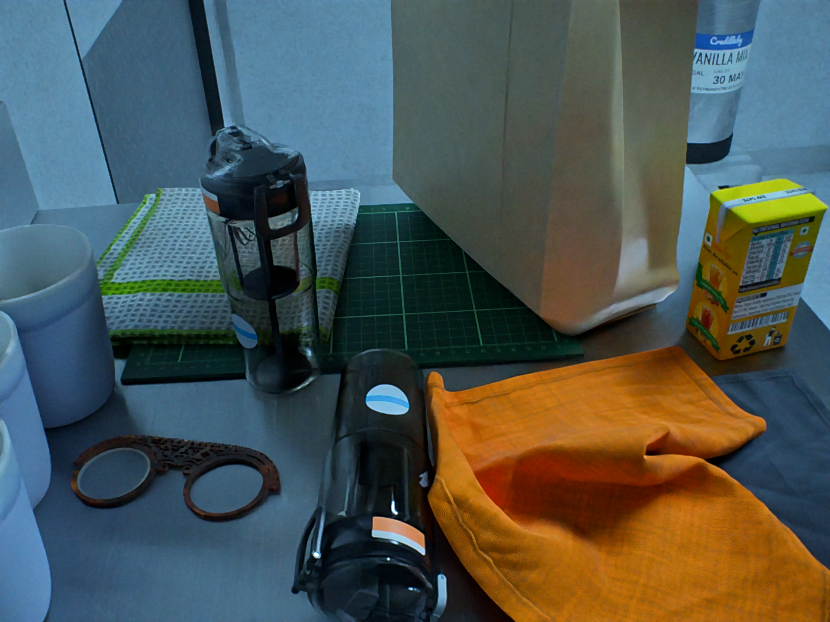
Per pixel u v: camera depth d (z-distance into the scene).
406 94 0.603
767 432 0.474
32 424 0.423
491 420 0.486
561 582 0.377
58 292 0.443
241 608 0.389
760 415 0.486
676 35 0.460
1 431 0.348
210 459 0.466
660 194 0.513
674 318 0.568
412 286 0.605
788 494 0.433
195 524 0.431
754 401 0.496
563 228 0.489
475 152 0.526
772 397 0.498
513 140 0.486
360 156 2.459
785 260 0.493
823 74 2.464
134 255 0.638
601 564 0.398
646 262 0.544
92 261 0.469
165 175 1.546
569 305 0.521
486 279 0.610
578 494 0.434
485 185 0.527
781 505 0.428
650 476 0.400
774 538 0.395
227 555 0.415
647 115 0.478
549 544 0.383
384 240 0.660
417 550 0.355
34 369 0.460
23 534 0.353
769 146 2.585
